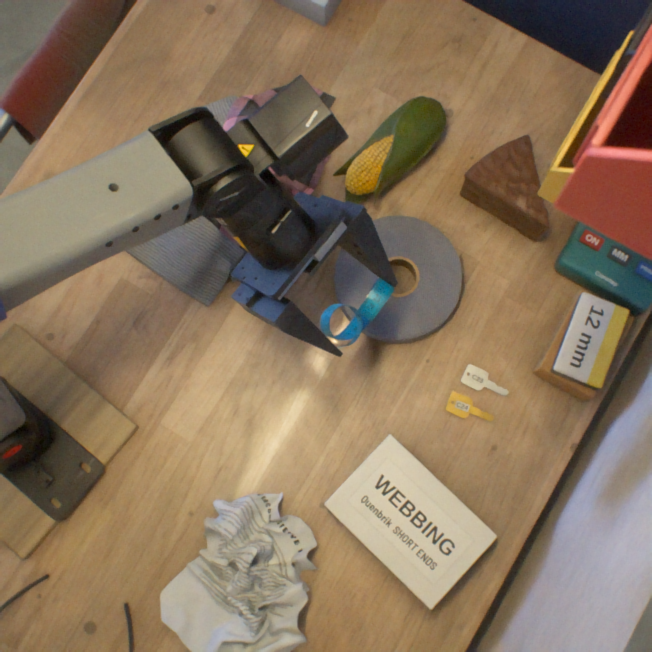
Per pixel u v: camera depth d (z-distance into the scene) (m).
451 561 0.903
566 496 0.983
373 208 1.020
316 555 0.948
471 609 0.938
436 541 0.906
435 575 0.900
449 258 0.982
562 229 1.016
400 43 1.058
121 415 0.962
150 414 0.976
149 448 0.969
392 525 0.909
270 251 0.768
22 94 1.051
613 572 0.702
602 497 0.848
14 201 0.583
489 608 1.034
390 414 0.976
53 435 0.948
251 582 0.910
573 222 1.017
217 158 0.640
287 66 1.052
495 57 1.055
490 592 0.941
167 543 0.950
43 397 0.965
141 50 1.055
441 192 1.024
